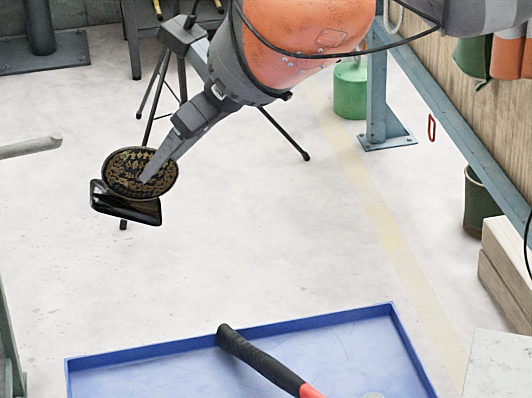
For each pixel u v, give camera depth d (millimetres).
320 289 2766
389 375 1353
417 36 1055
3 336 2343
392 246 2918
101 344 2603
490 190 2375
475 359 1650
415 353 1352
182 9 3859
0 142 3454
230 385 1344
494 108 2414
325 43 1029
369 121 3341
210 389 1339
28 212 3103
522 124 2269
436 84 2753
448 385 2453
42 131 3509
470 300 2713
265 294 2753
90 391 1341
